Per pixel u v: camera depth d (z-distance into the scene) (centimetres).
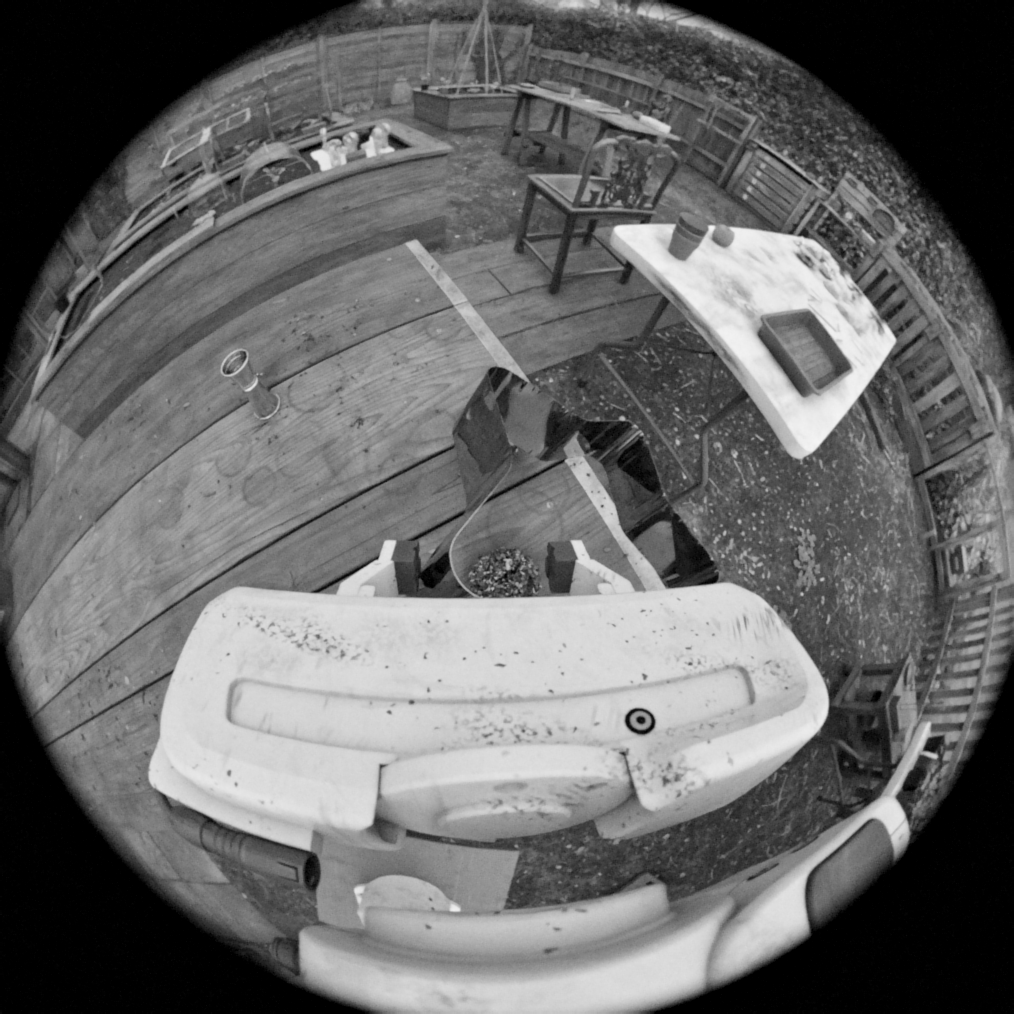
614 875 88.2
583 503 45.4
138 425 40.5
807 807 97.8
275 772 5.3
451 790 5.4
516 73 342.4
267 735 6.1
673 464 142.4
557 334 155.2
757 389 66.8
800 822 94.9
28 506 85.0
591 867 89.5
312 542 39.9
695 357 164.0
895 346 174.1
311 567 39.1
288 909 61.9
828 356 76.4
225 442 42.0
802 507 146.6
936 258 133.6
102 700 25.6
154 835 55.1
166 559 35.8
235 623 8.9
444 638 9.7
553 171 221.2
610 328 161.0
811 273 98.0
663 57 216.1
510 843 91.7
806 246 110.1
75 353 65.7
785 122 188.7
